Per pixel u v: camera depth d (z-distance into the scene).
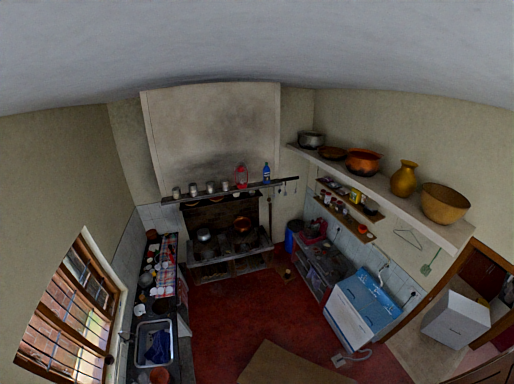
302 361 1.550
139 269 2.203
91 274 1.340
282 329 2.269
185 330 2.007
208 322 2.364
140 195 2.531
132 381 1.001
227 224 3.275
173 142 1.785
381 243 1.907
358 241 2.290
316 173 3.095
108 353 1.057
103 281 1.489
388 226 1.792
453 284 2.322
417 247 1.433
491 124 0.679
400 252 1.641
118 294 1.622
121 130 2.051
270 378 1.406
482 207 0.824
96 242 1.386
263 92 1.844
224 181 2.067
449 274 1.077
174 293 1.955
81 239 1.256
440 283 1.155
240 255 2.881
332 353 1.872
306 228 2.832
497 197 0.707
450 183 1.076
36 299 0.562
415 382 1.224
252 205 3.260
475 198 0.877
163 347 1.478
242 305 2.647
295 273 3.191
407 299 1.511
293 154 3.070
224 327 2.306
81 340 0.836
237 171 2.082
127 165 2.277
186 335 2.083
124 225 2.080
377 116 1.702
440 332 1.557
